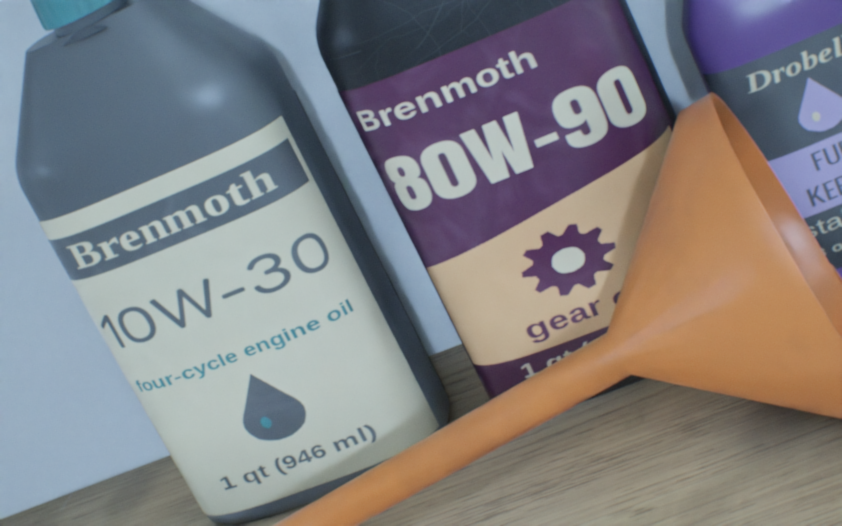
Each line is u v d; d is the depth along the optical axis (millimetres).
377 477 604
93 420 809
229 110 637
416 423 684
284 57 736
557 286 651
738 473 576
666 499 582
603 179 634
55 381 803
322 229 657
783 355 524
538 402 586
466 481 657
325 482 690
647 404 648
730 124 600
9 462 821
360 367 672
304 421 680
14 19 738
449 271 657
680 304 544
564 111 625
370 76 629
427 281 770
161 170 645
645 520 576
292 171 649
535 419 588
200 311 666
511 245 647
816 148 642
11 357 800
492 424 591
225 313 665
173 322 669
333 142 749
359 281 667
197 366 676
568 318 656
